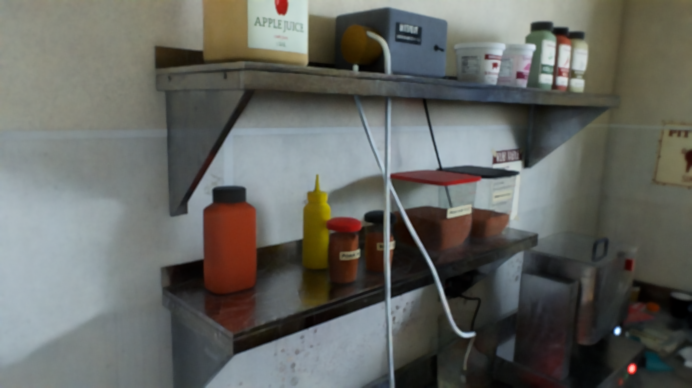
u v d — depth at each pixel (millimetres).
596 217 2550
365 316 1428
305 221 1105
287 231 1188
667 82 2292
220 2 810
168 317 1010
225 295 953
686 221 2292
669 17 2261
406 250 1286
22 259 818
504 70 1394
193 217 1016
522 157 1924
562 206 2244
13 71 772
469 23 1563
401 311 1540
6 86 769
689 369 1802
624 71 2417
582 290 1500
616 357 1668
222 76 749
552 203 2168
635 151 2416
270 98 1101
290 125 1149
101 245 900
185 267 1015
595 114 1760
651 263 2415
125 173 910
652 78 2334
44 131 810
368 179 1353
